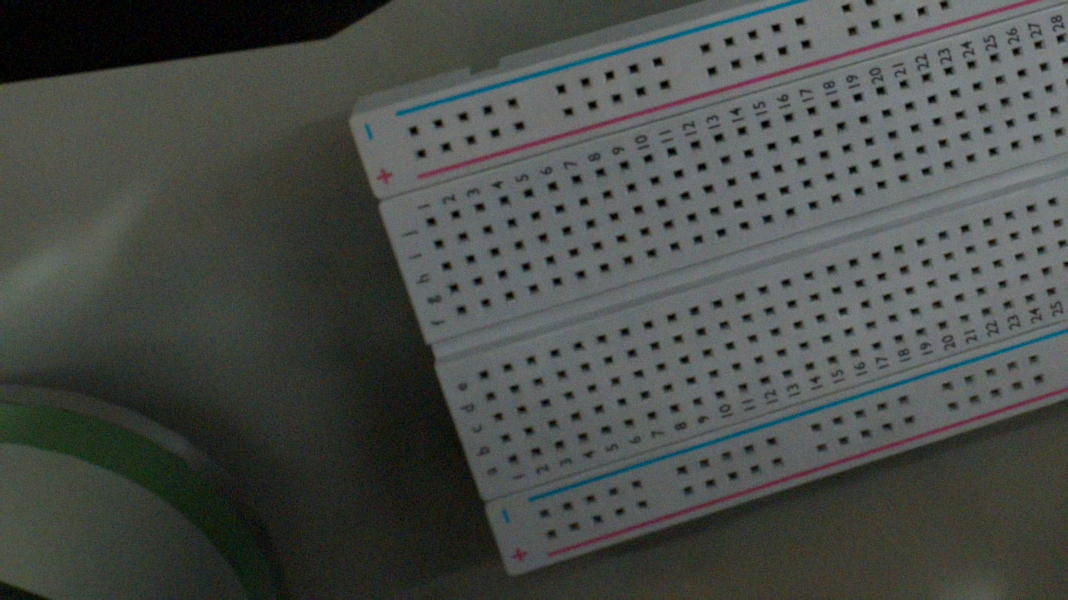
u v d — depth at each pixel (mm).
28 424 189
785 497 231
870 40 199
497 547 225
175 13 109
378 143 191
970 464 235
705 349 204
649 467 205
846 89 200
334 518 219
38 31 101
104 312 208
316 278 212
